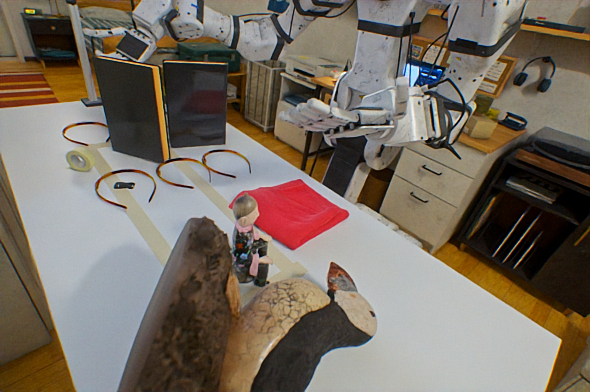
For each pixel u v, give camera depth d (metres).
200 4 0.911
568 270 1.478
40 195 0.624
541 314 1.576
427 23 2.020
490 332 0.496
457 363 0.444
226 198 0.701
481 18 0.612
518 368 0.451
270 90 2.799
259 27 1.056
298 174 0.837
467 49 0.669
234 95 3.279
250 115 3.126
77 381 0.362
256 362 0.317
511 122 1.741
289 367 0.326
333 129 0.470
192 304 0.250
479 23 0.621
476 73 0.726
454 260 1.832
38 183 0.655
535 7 1.612
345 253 0.604
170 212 0.635
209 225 0.348
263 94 2.872
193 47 2.755
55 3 3.779
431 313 0.512
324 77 2.149
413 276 0.577
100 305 0.444
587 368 1.083
